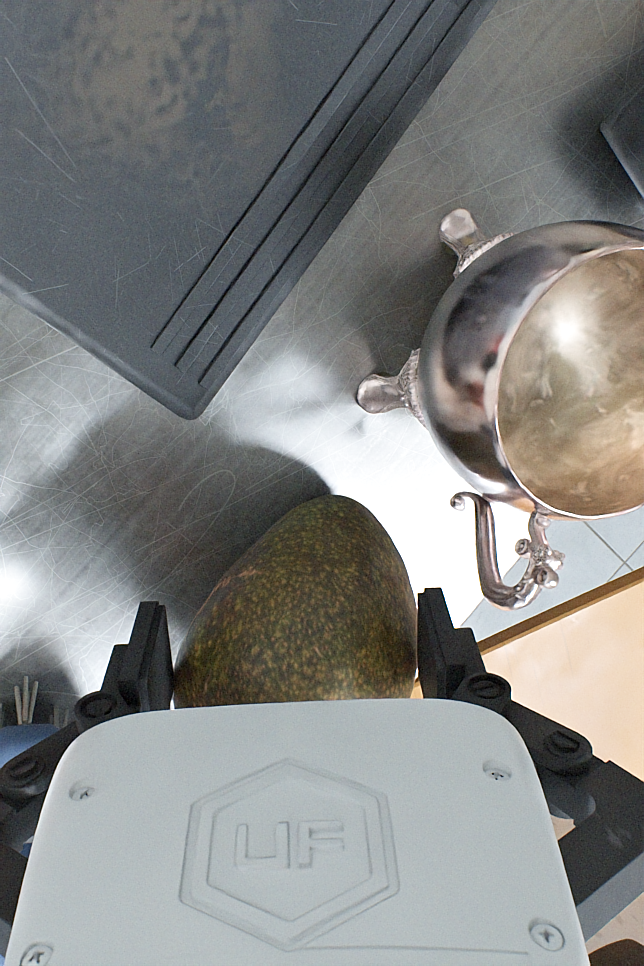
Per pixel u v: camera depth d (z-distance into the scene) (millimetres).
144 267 261
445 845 165
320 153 268
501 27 291
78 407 282
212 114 256
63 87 242
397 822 169
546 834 170
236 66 253
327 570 266
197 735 194
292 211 269
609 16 302
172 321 267
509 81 297
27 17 236
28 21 236
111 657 256
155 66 248
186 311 267
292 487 313
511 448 311
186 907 156
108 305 261
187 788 180
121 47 243
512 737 191
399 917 152
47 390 278
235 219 265
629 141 292
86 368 280
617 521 1512
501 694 226
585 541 1503
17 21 235
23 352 273
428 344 267
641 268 286
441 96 291
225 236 266
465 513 338
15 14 235
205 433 298
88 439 286
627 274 291
